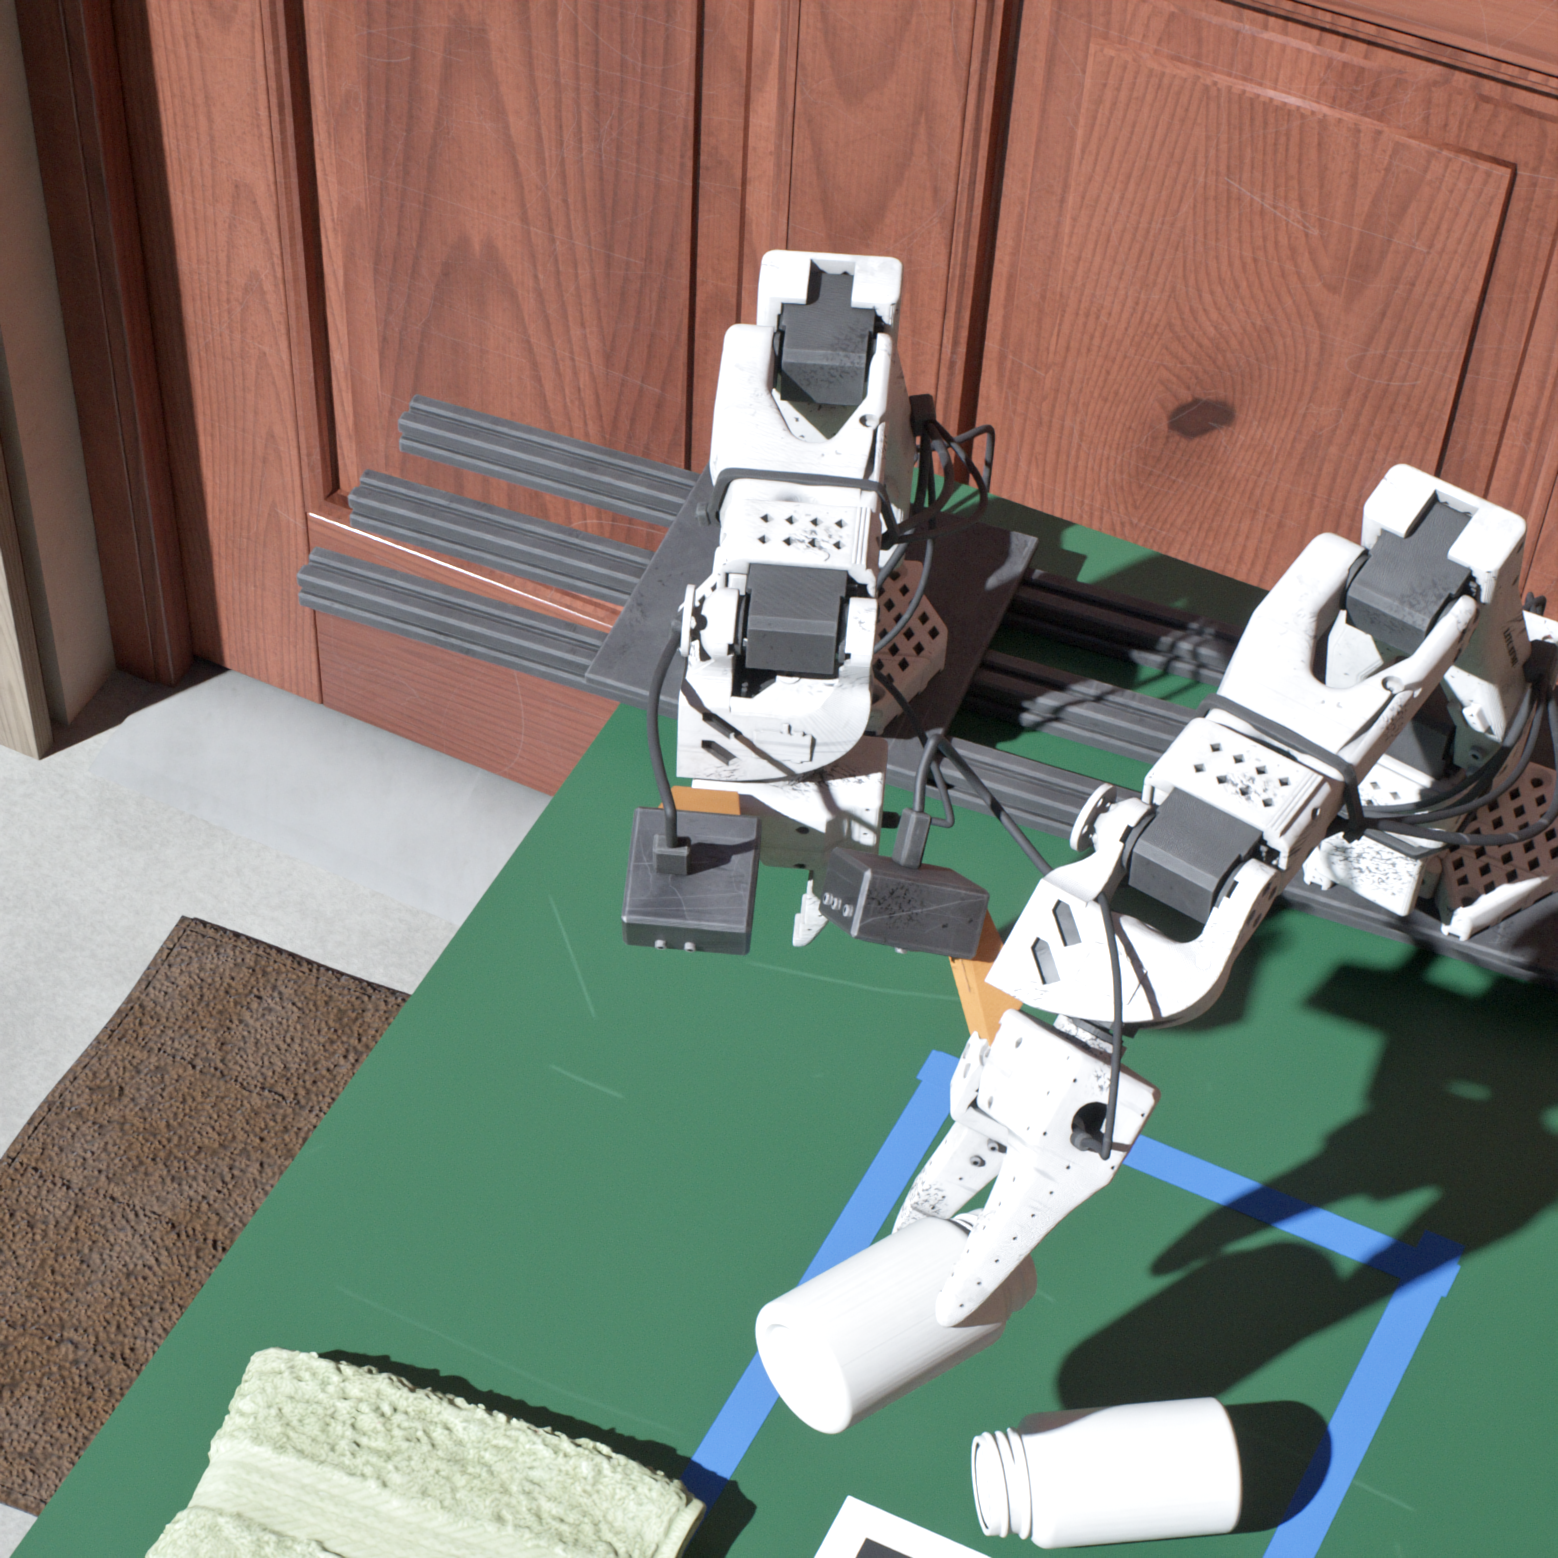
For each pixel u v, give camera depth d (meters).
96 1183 2.272
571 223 2.034
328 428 2.300
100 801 2.478
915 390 1.982
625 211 2.004
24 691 2.448
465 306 2.131
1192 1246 1.338
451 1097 1.403
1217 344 1.848
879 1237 1.350
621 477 1.576
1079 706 1.477
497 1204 1.371
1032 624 1.525
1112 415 1.922
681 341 2.056
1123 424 1.923
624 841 1.476
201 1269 2.227
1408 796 1.304
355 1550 1.252
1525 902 1.387
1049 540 1.564
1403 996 1.402
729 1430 1.304
